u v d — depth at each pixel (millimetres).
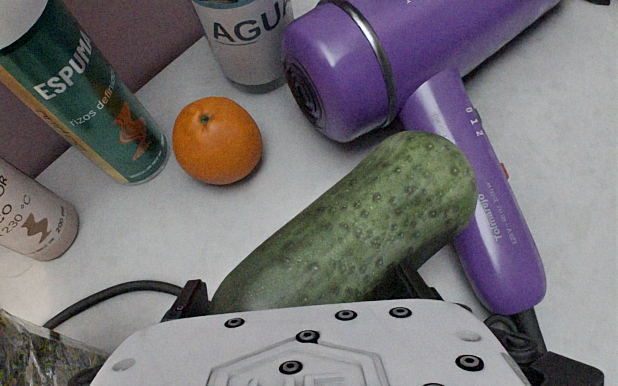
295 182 321
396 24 257
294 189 319
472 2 268
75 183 341
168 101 358
